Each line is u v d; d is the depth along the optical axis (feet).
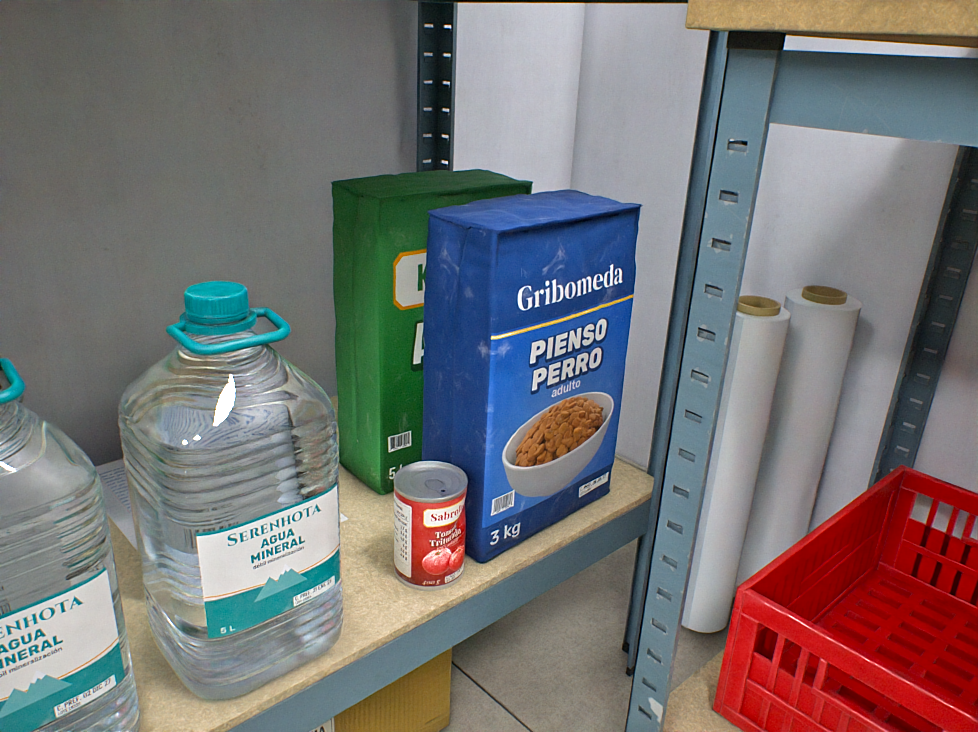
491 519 2.754
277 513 2.065
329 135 3.691
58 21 2.825
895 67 1.675
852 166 3.636
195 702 2.183
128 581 2.642
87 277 3.168
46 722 1.809
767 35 1.838
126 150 3.115
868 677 2.315
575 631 3.944
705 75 2.811
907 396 3.677
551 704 3.505
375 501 3.153
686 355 2.223
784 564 2.748
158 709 2.156
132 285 3.299
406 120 3.951
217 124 3.323
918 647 3.126
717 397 2.181
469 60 4.094
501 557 2.849
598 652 3.815
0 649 1.681
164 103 3.155
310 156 3.659
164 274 3.375
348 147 3.779
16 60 2.778
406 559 2.638
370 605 2.581
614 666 3.734
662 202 4.444
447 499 2.537
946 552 3.338
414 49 3.852
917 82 1.651
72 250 3.099
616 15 4.380
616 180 4.644
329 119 3.665
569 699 3.536
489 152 4.386
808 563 2.935
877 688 2.301
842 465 4.017
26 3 2.744
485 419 2.578
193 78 3.199
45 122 2.898
